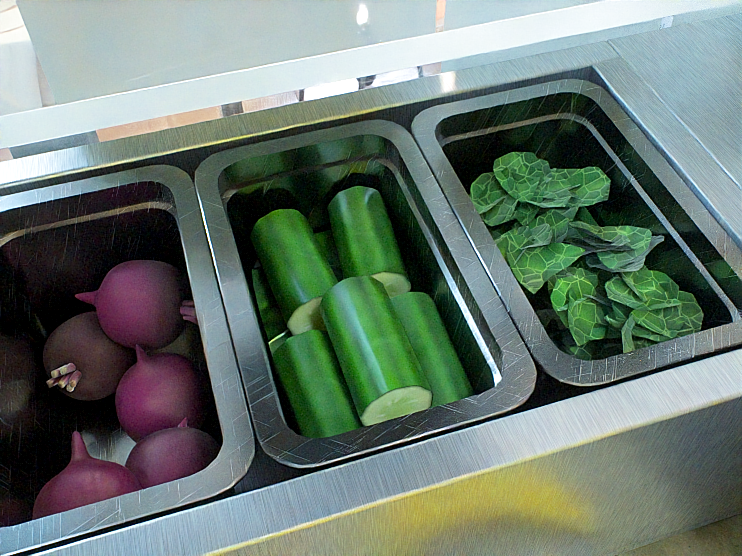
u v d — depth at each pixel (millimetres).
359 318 485
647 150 565
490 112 606
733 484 543
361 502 390
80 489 455
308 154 582
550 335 540
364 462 404
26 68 1943
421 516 416
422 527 428
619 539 558
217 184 549
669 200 541
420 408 476
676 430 436
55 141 599
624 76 615
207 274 495
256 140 582
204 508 389
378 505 390
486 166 642
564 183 587
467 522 443
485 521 450
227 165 562
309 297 533
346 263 566
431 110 599
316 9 583
